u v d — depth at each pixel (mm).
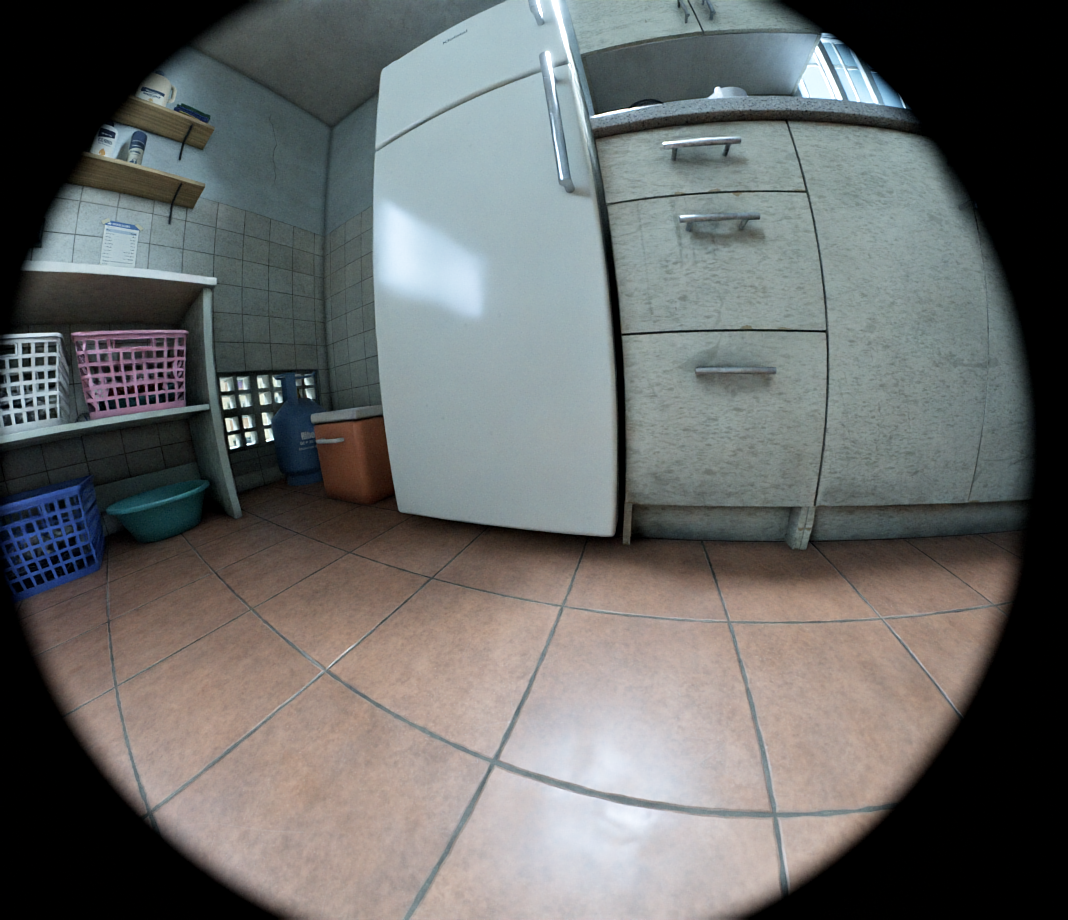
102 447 600
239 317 1096
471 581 509
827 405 369
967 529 276
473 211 505
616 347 573
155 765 114
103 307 481
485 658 333
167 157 575
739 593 376
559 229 455
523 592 468
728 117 301
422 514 717
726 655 276
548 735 224
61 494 327
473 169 482
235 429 1202
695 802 135
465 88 433
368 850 114
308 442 1219
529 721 242
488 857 118
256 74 707
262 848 91
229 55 532
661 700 242
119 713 141
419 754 205
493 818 148
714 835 106
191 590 415
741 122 299
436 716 249
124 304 530
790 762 136
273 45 592
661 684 262
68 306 374
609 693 264
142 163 495
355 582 504
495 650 346
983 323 186
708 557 489
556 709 253
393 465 720
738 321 406
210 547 605
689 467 491
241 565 533
